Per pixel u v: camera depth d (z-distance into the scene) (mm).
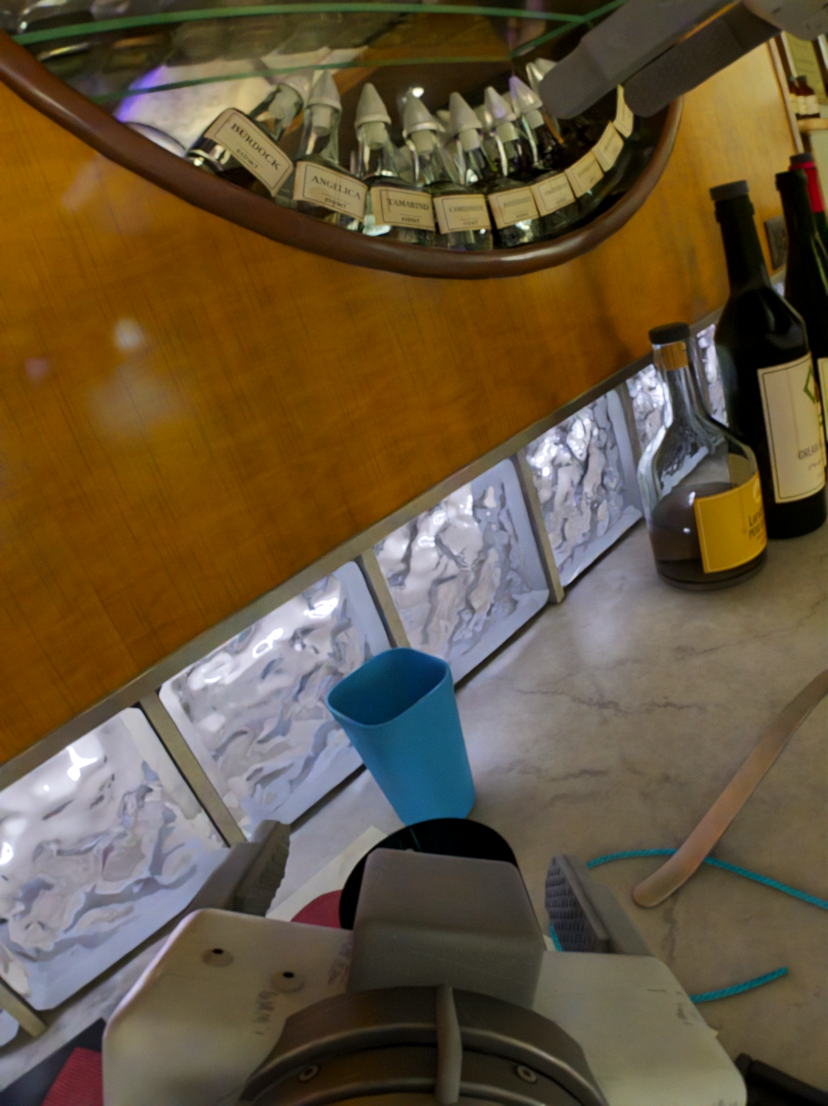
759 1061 200
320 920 352
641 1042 100
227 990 106
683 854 309
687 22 207
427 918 104
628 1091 89
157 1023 94
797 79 1045
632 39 224
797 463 503
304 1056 89
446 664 370
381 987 100
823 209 596
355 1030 89
